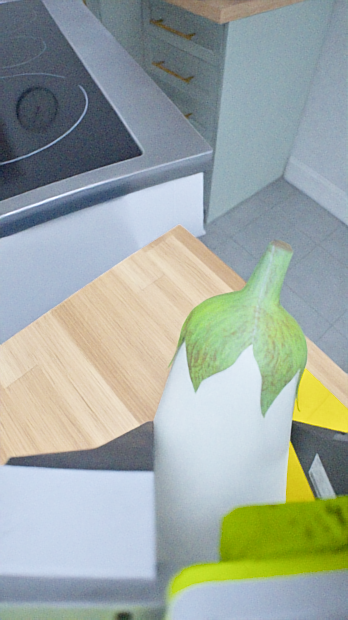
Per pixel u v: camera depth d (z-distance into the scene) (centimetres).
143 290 38.6
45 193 45.1
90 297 38.0
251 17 90.1
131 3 108.7
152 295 38.3
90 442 30.7
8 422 31.2
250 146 140.3
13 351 34.7
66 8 79.6
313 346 35.8
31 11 79.5
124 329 36.3
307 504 5.0
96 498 6.6
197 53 102.4
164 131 52.2
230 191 155.8
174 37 104.9
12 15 78.3
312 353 35.5
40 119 54.3
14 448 30.1
